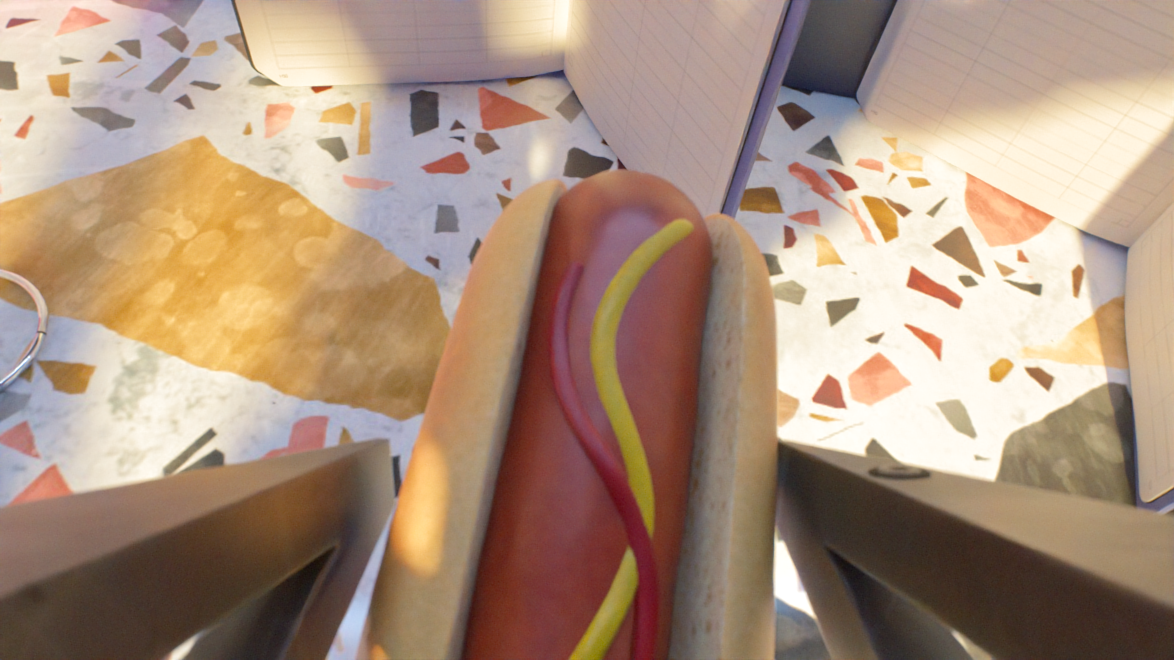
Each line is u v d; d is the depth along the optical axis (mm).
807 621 212
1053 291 293
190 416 229
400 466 227
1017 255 302
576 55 316
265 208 278
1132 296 286
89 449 220
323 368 243
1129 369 274
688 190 266
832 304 278
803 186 312
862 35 323
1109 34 259
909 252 297
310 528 78
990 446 250
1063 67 275
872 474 77
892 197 314
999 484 71
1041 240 308
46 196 272
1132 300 285
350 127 306
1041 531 55
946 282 290
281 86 317
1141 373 263
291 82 312
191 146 292
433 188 292
